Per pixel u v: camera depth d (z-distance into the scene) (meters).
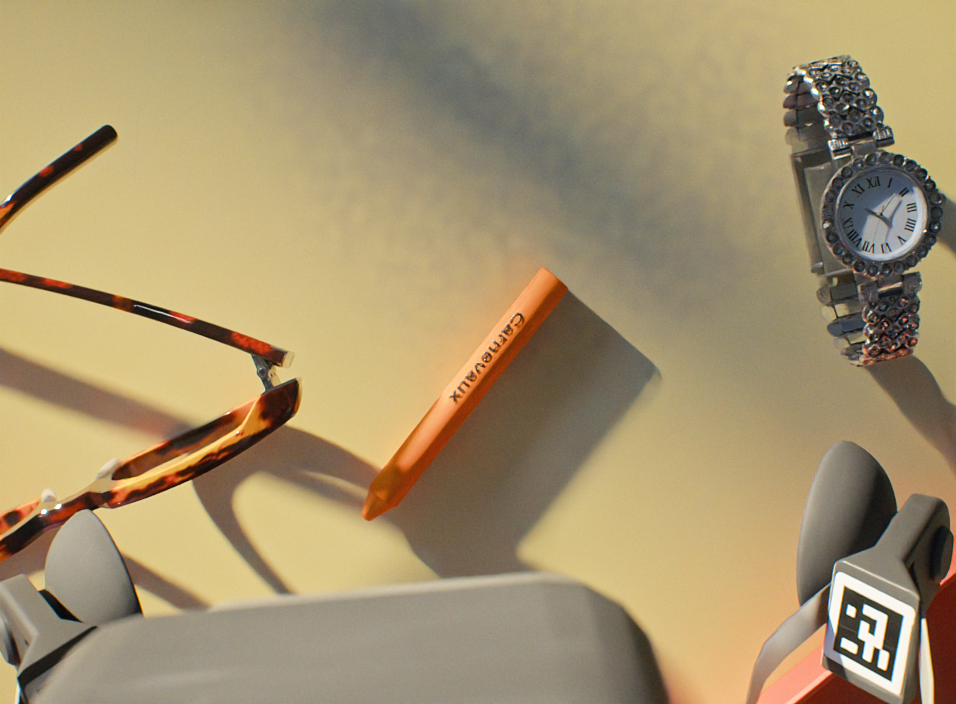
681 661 0.393
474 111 0.375
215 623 0.105
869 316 0.343
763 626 0.393
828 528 0.263
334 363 0.380
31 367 0.375
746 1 0.376
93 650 0.103
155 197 0.373
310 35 0.371
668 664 0.393
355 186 0.375
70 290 0.348
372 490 0.374
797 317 0.385
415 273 0.378
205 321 0.344
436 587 0.115
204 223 0.374
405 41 0.372
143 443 0.379
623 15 0.375
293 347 0.379
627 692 0.090
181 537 0.382
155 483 0.337
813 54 0.378
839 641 0.250
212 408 0.379
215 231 0.374
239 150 0.373
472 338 0.381
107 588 0.265
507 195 0.378
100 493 0.339
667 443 0.387
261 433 0.338
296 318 0.378
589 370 0.383
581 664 0.092
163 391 0.378
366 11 0.371
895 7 0.378
